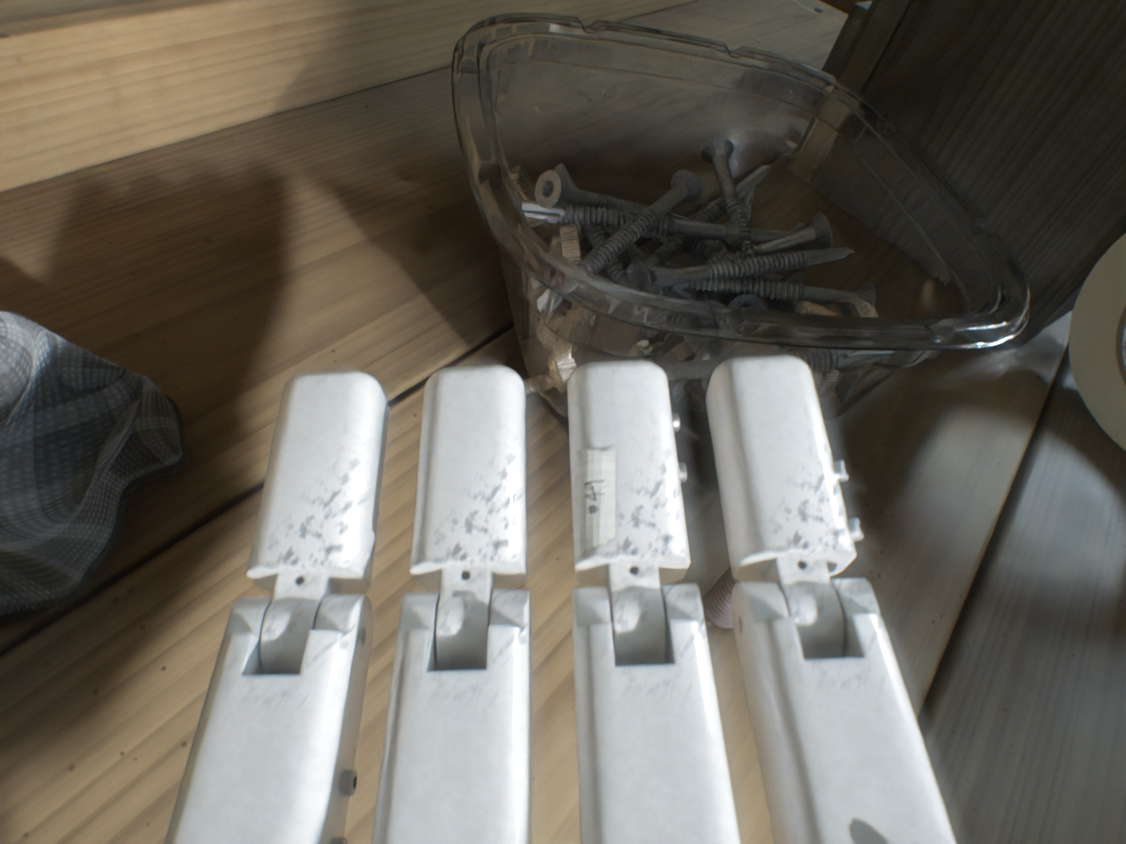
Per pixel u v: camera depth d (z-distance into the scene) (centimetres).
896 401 27.8
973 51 29.8
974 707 19.7
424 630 7.8
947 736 19.0
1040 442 28.2
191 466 19.3
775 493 8.7
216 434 20.1
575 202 23.8
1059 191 29.1
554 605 19.0
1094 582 23.8
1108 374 28.8
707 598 19.7
